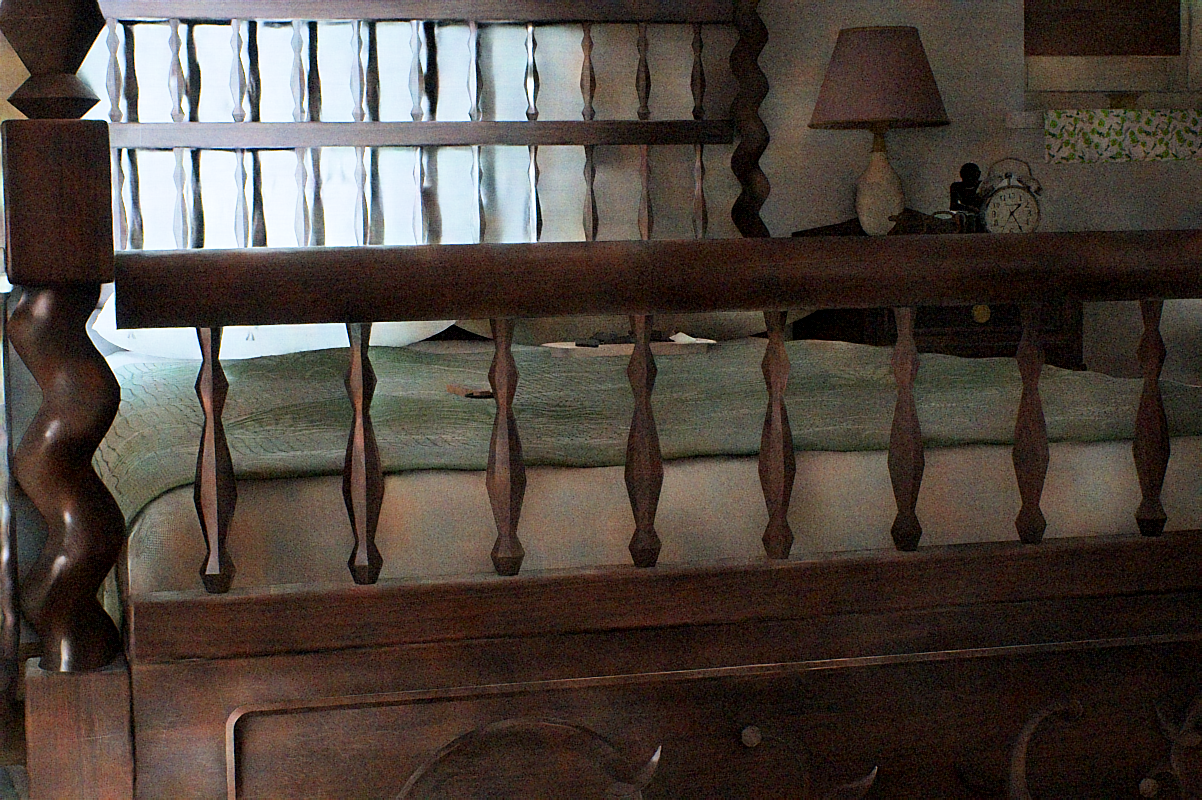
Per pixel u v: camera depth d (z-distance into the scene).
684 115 3.479
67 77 1.255
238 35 3.218
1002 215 3.338
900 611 1.422
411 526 1.432
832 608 1.401
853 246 1.389
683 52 3.470
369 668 1.329
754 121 3.435
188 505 1.407
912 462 1.414
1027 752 1.453
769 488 1.396
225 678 1.306
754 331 3.043
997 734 1.447
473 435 1.634
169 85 3.197
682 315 2.973
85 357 1.273
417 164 3.305
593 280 1.336
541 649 1.358
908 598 1.415
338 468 1.454
